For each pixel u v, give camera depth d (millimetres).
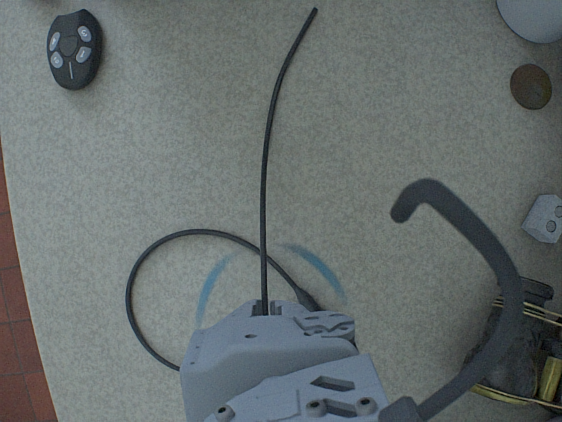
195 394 164
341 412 133
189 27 296
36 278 302
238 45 296
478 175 299
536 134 298
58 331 303
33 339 1224
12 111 298
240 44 296
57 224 301
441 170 299
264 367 163
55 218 301
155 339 303
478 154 298
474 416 305
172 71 297
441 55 296
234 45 296
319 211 300
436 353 303
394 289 302
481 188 299
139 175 299
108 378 304
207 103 298
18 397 1231
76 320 303
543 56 296
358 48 296
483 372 105
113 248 301
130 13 295
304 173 299
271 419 132
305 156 299
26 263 302
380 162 299
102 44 296
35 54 296
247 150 299
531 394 257
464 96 297
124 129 298
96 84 297
